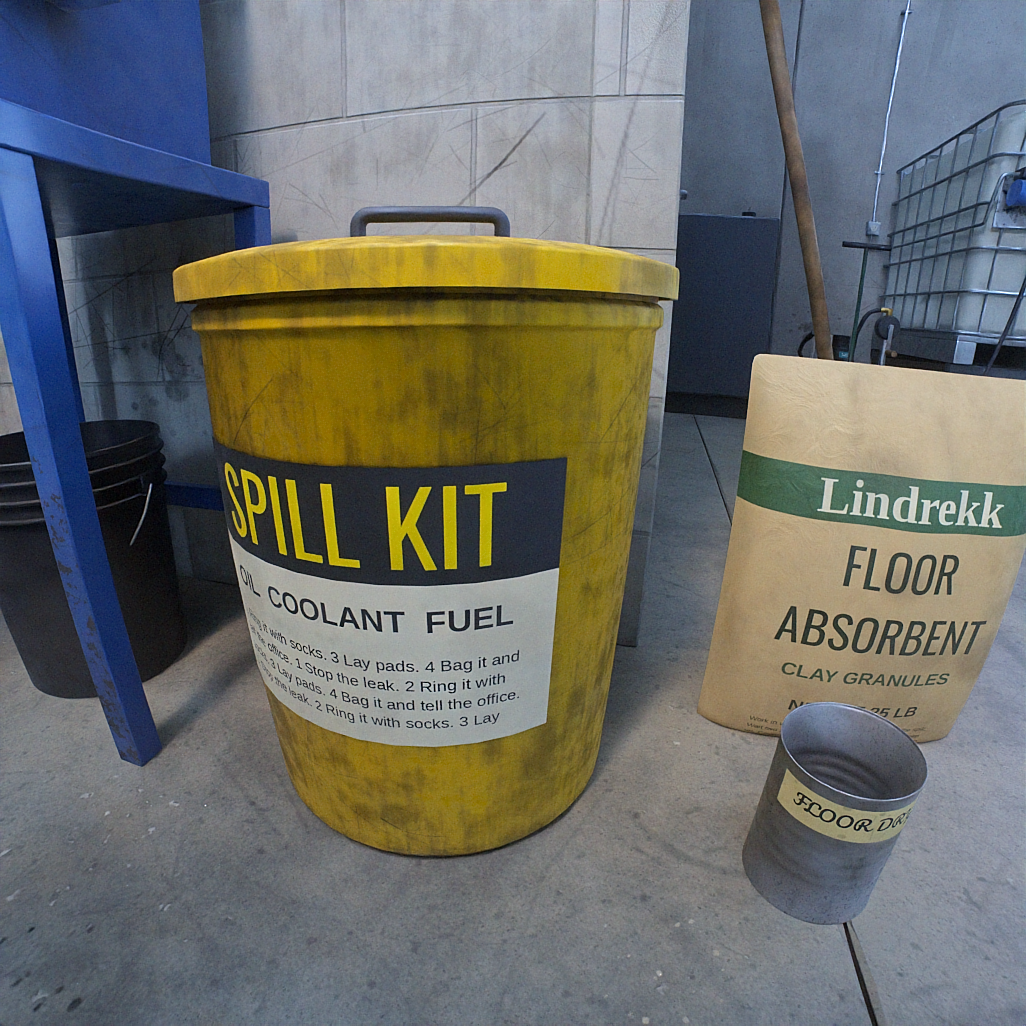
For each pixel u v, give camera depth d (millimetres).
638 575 902
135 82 606
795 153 719
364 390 373
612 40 653
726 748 718
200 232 877
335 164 791
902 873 523
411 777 505
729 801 632
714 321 2853
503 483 411
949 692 645
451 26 688
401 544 414
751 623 672
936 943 455
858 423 580
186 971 427
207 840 557
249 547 471
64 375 504
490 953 463
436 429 386
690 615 1051
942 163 2636
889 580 591
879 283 3437
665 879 536
